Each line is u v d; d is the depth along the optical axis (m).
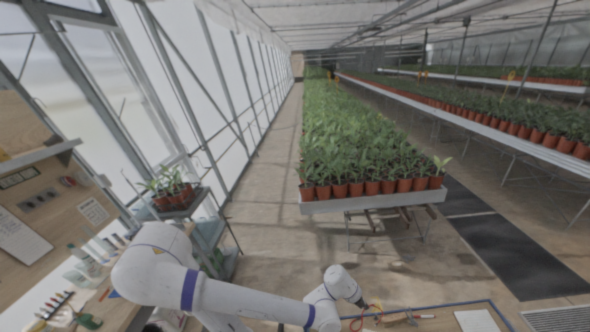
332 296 0.913
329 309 0.856
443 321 1.245
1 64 1.340
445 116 5.785
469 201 4.038
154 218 2.012
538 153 3.475
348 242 3.005
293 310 0.748
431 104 6.579
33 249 1.276
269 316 0.716
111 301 1.344
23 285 1.228
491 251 3.005
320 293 0.913
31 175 1.319
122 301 1.340
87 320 1.154
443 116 5.873
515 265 2.790
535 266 2.762
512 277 2.645
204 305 0.615
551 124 3.442
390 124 3.574
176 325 1.927
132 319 1.289
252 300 0.671
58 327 1.222
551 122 3.503
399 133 3.250
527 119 3.768
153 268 0.529
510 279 2.624
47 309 1.278
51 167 1.423
